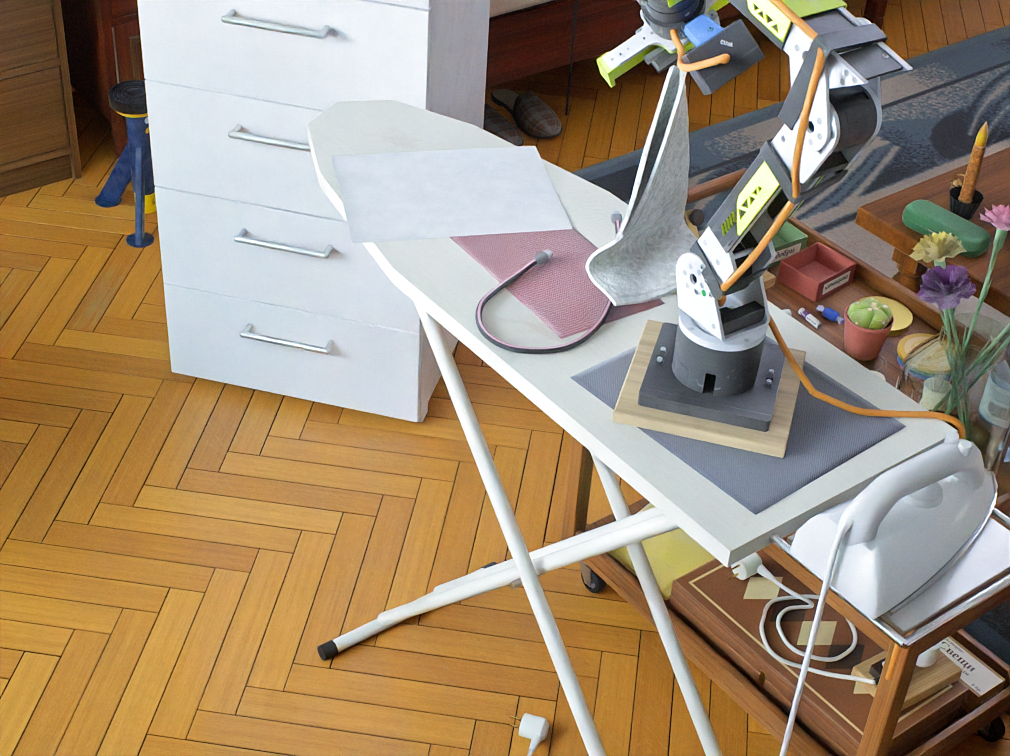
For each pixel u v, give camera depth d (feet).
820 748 7.454
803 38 4.579
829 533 4.846
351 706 8.022
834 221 12.070
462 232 6.437
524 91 13.523
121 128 12.046
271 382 9.849
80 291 10.770
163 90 8.761
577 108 13.328
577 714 6.759
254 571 8.744
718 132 13.094
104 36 11.472
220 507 9.140
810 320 7.508
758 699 7.680
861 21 4.656
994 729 8.005
